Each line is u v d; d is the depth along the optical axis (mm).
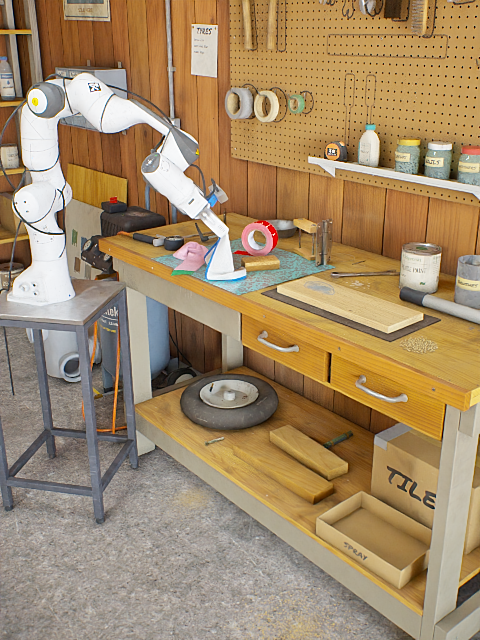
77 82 2079
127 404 2741
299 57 2442
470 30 1937
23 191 2210
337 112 2370
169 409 2799
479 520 2002
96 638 2055
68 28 3662
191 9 2867
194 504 2629
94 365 3718
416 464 2084
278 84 2552
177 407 2814
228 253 2169
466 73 1976
